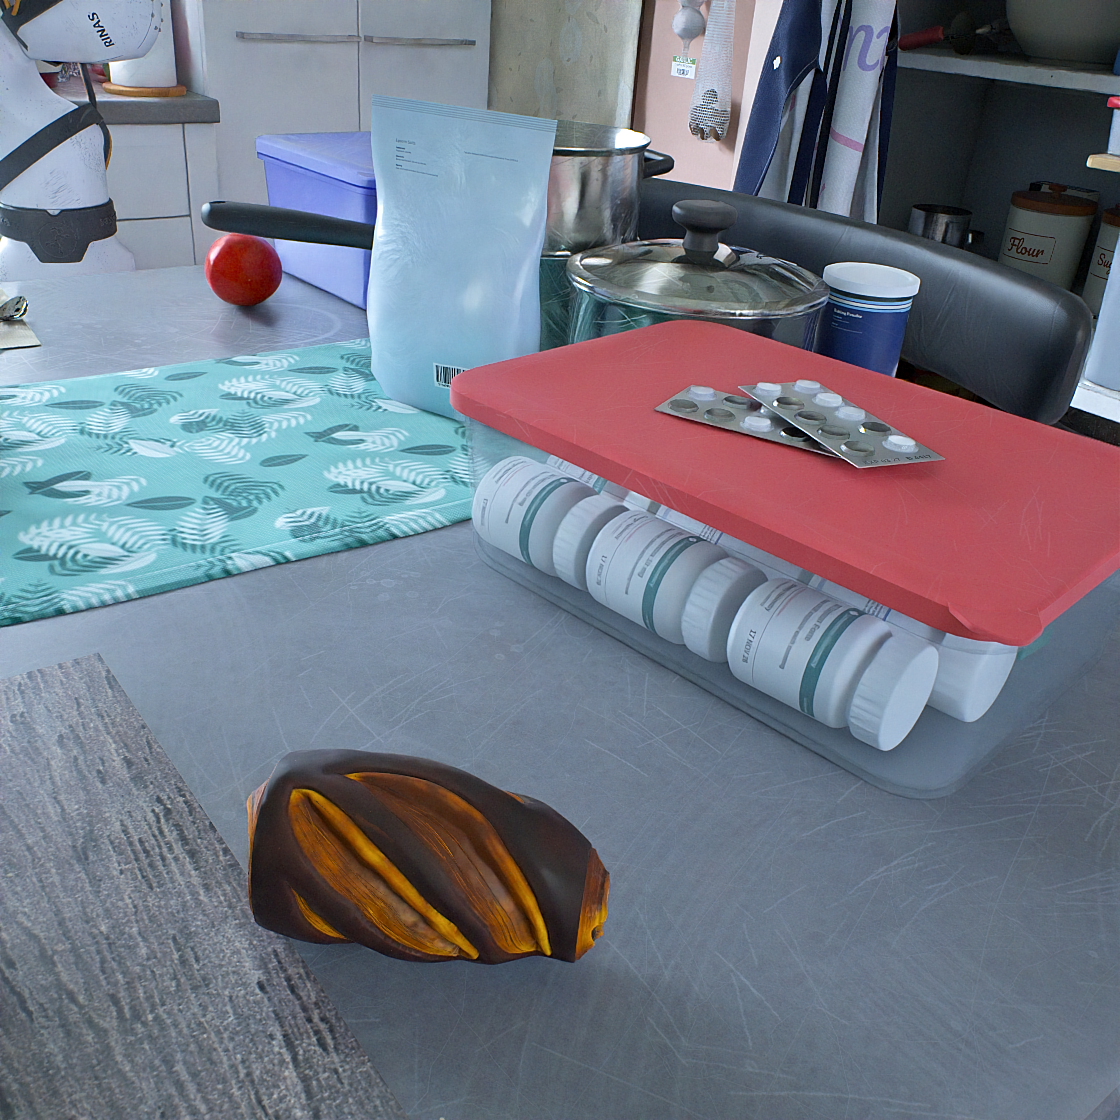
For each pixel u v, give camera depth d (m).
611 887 0.353
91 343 0.791
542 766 0.405
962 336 0.782
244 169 2.033
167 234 1.958
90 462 0.610
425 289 0.675
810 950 0.336
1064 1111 0.294
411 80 2.158
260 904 0.306
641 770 0.406
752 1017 0.312
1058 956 0.340
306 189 2.121
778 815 0.390
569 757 0.410
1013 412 0.743
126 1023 0.293
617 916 0.343
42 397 0.690
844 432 0.458
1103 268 1.904
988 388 0.763
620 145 0.841
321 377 0.758
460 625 0.487
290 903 0.305
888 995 0.323
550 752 0.412
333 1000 0.308
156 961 0.312
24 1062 0.281
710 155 1.840
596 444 0.442
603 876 0.313
